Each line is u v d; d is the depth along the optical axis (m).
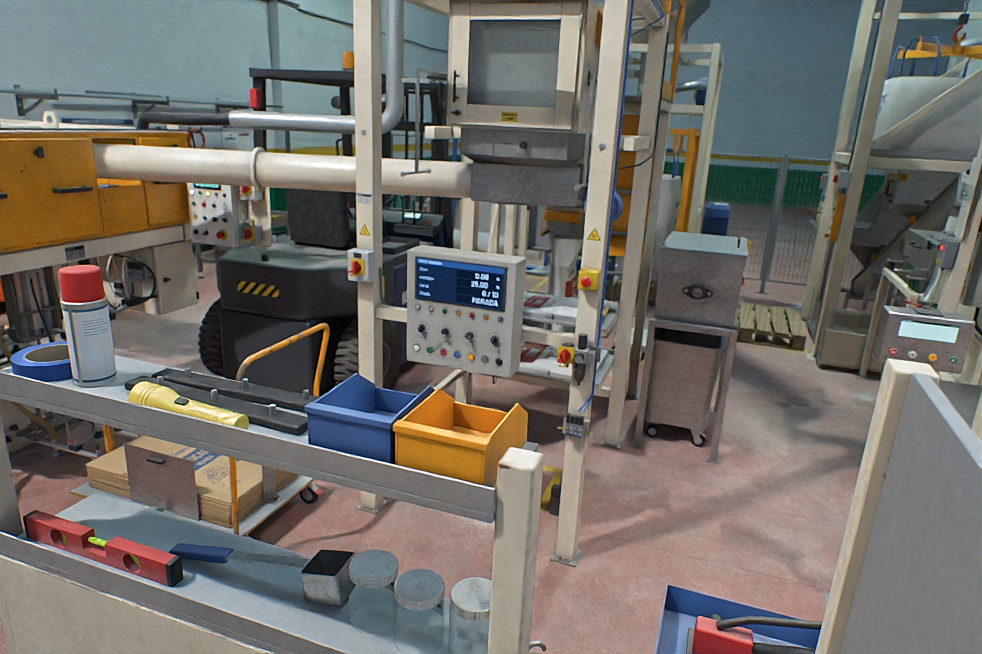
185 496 2.768
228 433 0.783
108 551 0.982
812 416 4.473
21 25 6.079
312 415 0.742
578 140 3.003
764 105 16.711
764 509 3.336
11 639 1.089
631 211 3.511
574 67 2.670
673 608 1.459
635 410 4.430
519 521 0.680
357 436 0.730
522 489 0.668
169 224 3.617
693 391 3.823
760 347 5.866
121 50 7.082
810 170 16.748
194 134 8.199
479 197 3.117
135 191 3.379
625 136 3.117
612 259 5.690
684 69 17.121
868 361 5.185
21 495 3.147
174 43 7.718
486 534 3.024
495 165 3.069
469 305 2.554
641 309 4.442
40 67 6.298
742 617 1.291
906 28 15.286
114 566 0.986
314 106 10.415
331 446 0.745
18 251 2.881
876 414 0.677
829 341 5.306
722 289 3.583
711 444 3.793
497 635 0.731
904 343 2.261
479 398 4.499
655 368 3.860
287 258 4.043
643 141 3.156
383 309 2.854
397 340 4.413
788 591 2.744
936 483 0.528
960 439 0.496
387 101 3.316
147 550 0.969
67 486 3.239
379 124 2.675
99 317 0.924
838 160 5.971
